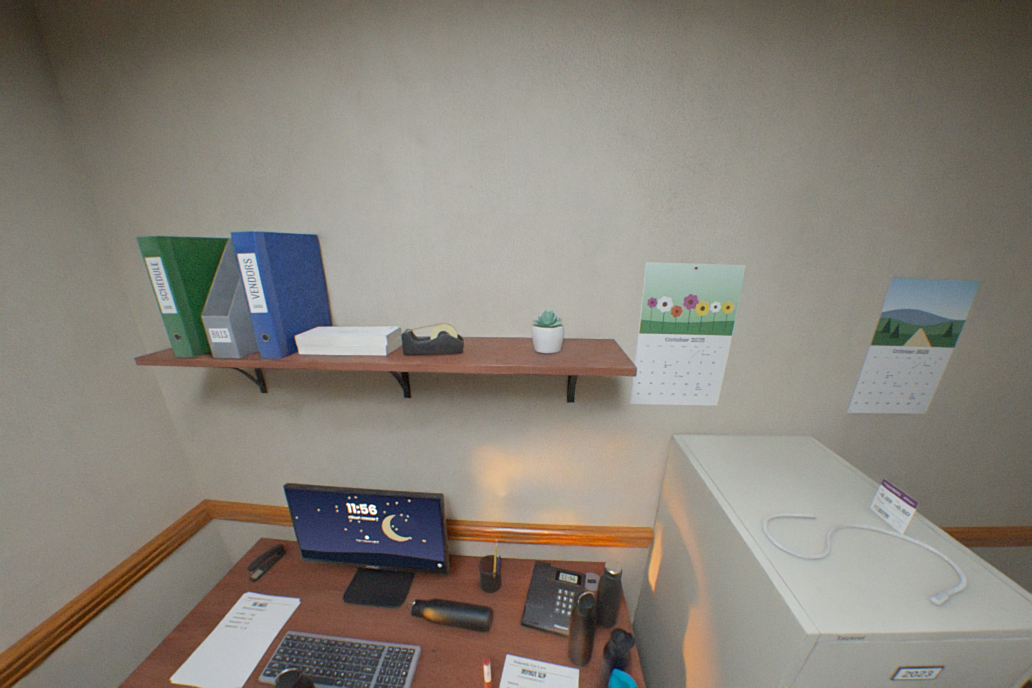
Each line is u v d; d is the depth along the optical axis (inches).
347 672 34.65
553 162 32.91
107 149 34.44
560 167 33.03
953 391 38.15
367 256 37.12
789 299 35.89
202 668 34.46
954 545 24.11
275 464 48.03
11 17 28.40
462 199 34.59
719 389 39.78
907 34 27.10
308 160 34.00
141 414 42.48
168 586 45.45
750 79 29.33
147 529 42.98
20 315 30.83
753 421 41.12
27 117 30.31
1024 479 41.73
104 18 30.10
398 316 39.28
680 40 28.70
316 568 47.72
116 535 39.32
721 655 27.70
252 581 45.16
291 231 36.60
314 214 35.85
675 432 42.26
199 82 31.84
